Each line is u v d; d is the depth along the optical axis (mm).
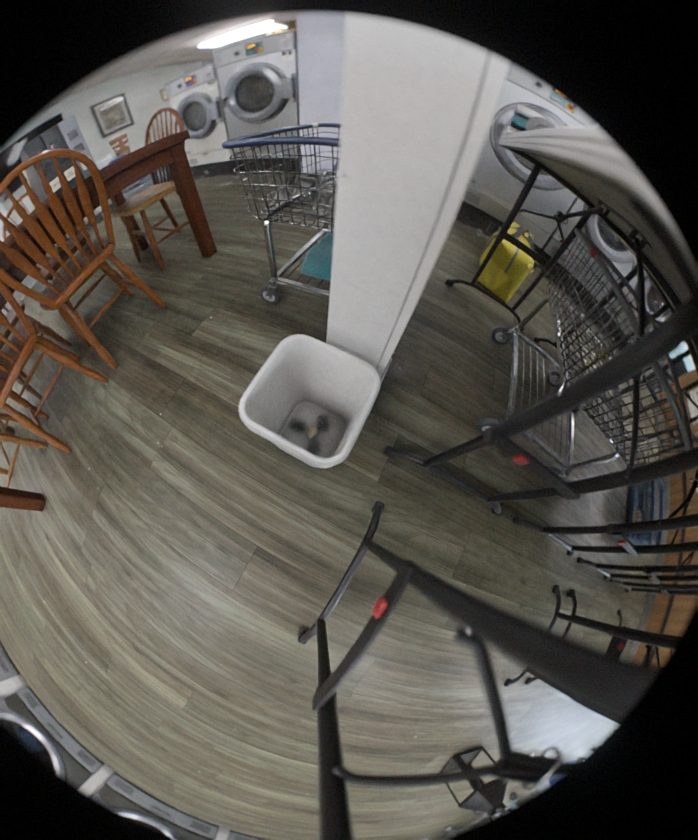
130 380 862
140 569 654
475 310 964
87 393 854
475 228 1227
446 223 199
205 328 921
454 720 433
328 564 676
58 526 675
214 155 1322
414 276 305
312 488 741
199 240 960
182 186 622
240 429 795
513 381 691
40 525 667
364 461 763
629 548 243
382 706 503
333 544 693
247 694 527
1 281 205
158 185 751
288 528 708
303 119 854
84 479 741
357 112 104
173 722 438
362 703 513
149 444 782
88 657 495
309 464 697
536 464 325
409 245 259
